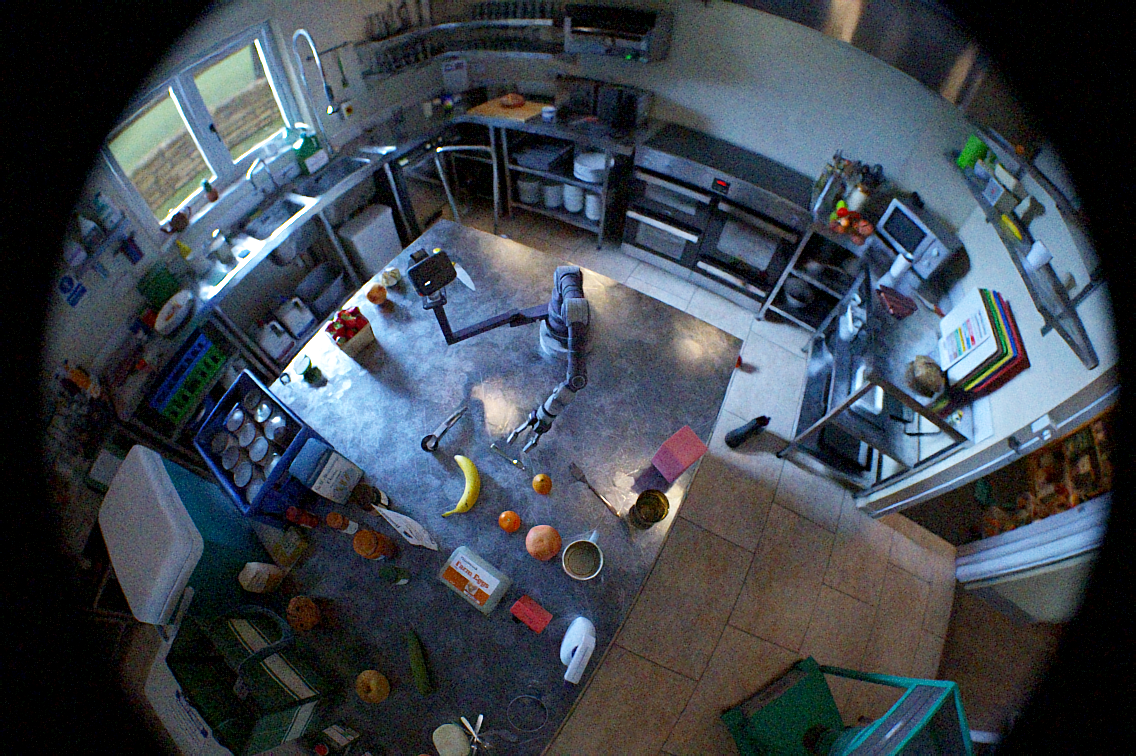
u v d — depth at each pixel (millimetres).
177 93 815
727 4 1250
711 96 1810
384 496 865
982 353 951
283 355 1913
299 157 1672
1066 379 582
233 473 843
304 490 859
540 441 988
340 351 1107
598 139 1890
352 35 1451
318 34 1257
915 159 1359
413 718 634
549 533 808
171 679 547
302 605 677
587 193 2427
